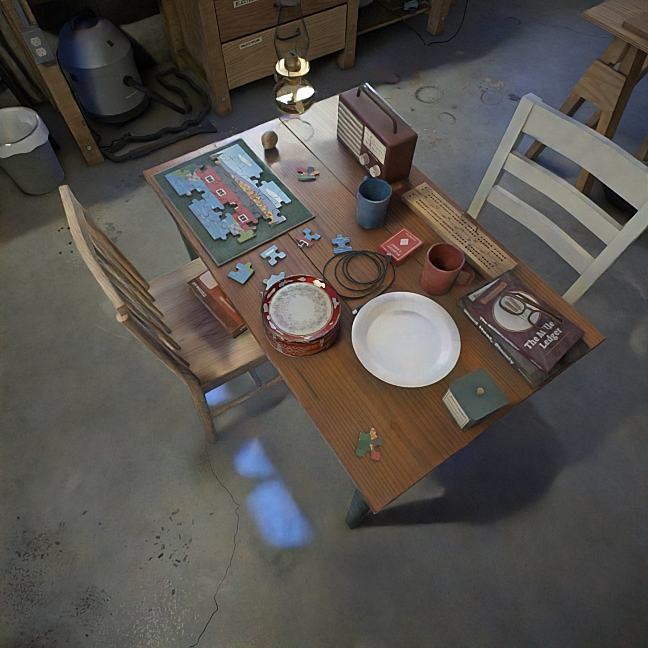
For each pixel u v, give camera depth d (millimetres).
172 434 1610
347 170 1244
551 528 1481
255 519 1475
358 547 1440
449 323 977
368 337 979
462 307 1007
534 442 1624
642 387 1741
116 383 1703
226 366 1251
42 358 1749
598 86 1878
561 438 1633
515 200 1249
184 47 2634
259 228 1124
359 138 1193
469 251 1083
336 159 1266
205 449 1586
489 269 1057
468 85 2711
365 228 1139
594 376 1760
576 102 2000
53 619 1327
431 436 874
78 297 1893
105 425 1621
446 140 2452
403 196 1173
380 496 816
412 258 1094
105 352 1767
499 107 2609
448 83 2717
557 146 1094
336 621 1339
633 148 2451
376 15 2835
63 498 1495
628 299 1948
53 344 1780
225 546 1434
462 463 1581
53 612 1336
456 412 867
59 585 1370
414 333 986
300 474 1550
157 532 1450
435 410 901
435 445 865
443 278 975
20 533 1440
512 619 1351
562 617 1357
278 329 913
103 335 1805
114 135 2414
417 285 1054
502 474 1565
